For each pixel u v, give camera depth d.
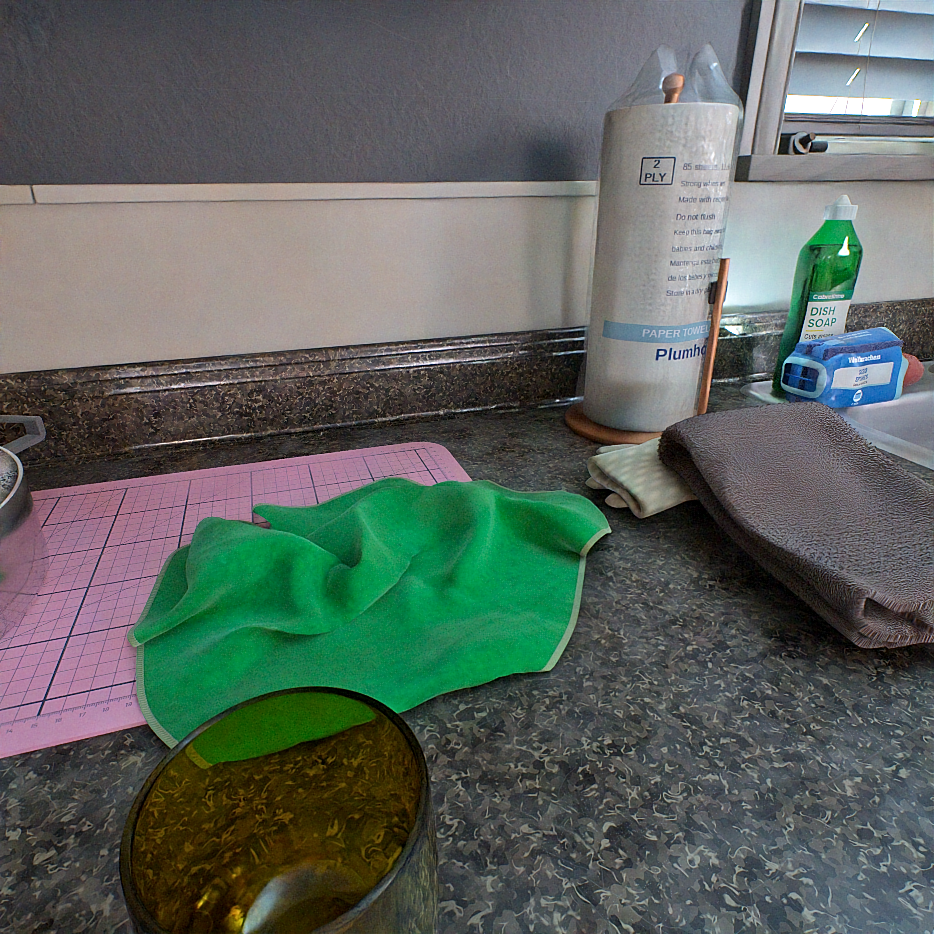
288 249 0.581
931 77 0.787
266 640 0.330
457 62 0.569
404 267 0.621
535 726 0.285
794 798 0.250
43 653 0.330
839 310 0.693
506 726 0.286
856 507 0.406
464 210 0.618
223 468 0.551
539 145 0.622
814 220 0.754
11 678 0.313
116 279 0.546
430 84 0.570
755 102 0.661
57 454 0.573
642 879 0.222
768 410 0.473
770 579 0.391
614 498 0.475
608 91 0.623
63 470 0.559
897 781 0.257
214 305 0.579
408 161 0.589
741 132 0.672
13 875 0.225
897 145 0.866
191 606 0.333
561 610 0.357
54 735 0.280
